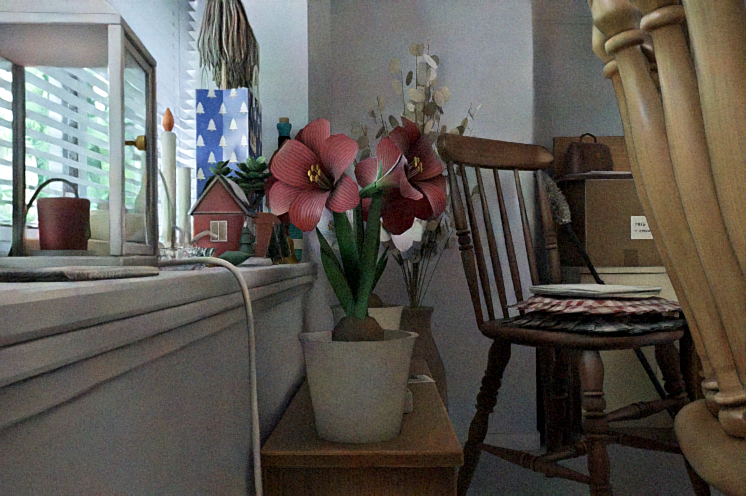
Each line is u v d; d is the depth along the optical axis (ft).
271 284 2.899
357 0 7.398
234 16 4.178
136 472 1.470
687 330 7.636
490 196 7.348
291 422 3.029
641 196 2.319
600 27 2.099
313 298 5.269
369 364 2.638
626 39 2.044
